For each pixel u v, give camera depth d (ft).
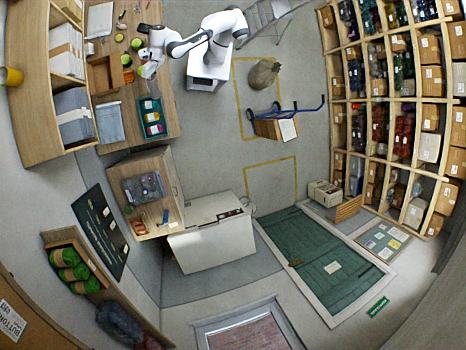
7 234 0.953
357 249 6.065
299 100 8.785
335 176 10.473
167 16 5.631
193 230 5.716
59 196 2.200
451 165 3.902
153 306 4.365
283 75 8.117
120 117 3.864
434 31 3.559
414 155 5.317
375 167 7.447
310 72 8.559
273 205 10.013
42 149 1.526
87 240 2.685
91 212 3.072
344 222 7.897
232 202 7.385
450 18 2.215
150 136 4.318
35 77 1.237
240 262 6.730
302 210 9.740
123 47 3.421
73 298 1.672
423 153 4.981
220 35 3.213
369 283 4.563
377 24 5.324
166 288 5.628
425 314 1.000
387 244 5.730
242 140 8.339
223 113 7.693
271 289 5.282
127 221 4.787
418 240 5.276
